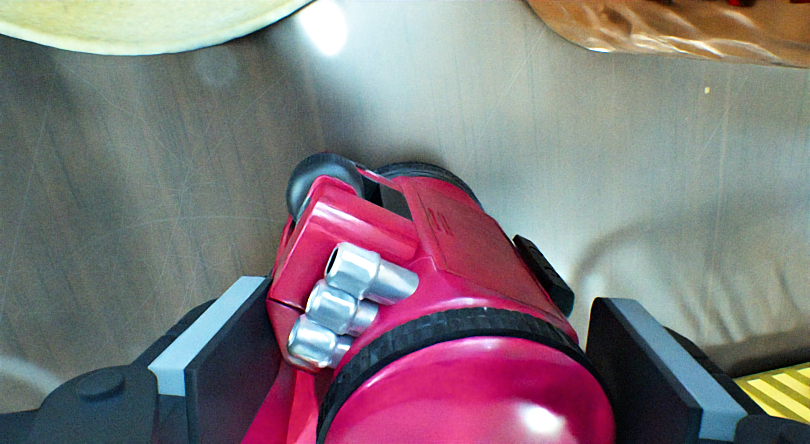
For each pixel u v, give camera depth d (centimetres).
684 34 9.4
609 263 17.7
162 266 15.0
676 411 6.3
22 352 15.1
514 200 16.3
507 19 14.3
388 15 13.7
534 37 14.6
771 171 17.6
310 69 13.9
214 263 15.2
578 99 15.5
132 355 15.8
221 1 11.6
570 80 15.2
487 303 8.0
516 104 15.2
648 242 17.7
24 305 14.7
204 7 11.6
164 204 14.4
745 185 17.6
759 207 18.0
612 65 15.3
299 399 10.4
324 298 8.1
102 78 13.0
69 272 14.6
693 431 6.1
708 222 17.8
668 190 17.1
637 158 16.5
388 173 13.9
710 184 17.3
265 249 15.4
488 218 13.3
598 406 7.5
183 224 14.7
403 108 14.7
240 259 15.3
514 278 9.9
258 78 13.7
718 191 17.5
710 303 19.1
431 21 14.0
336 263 7.9
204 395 6.9
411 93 14.6
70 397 5.8
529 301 9.2
